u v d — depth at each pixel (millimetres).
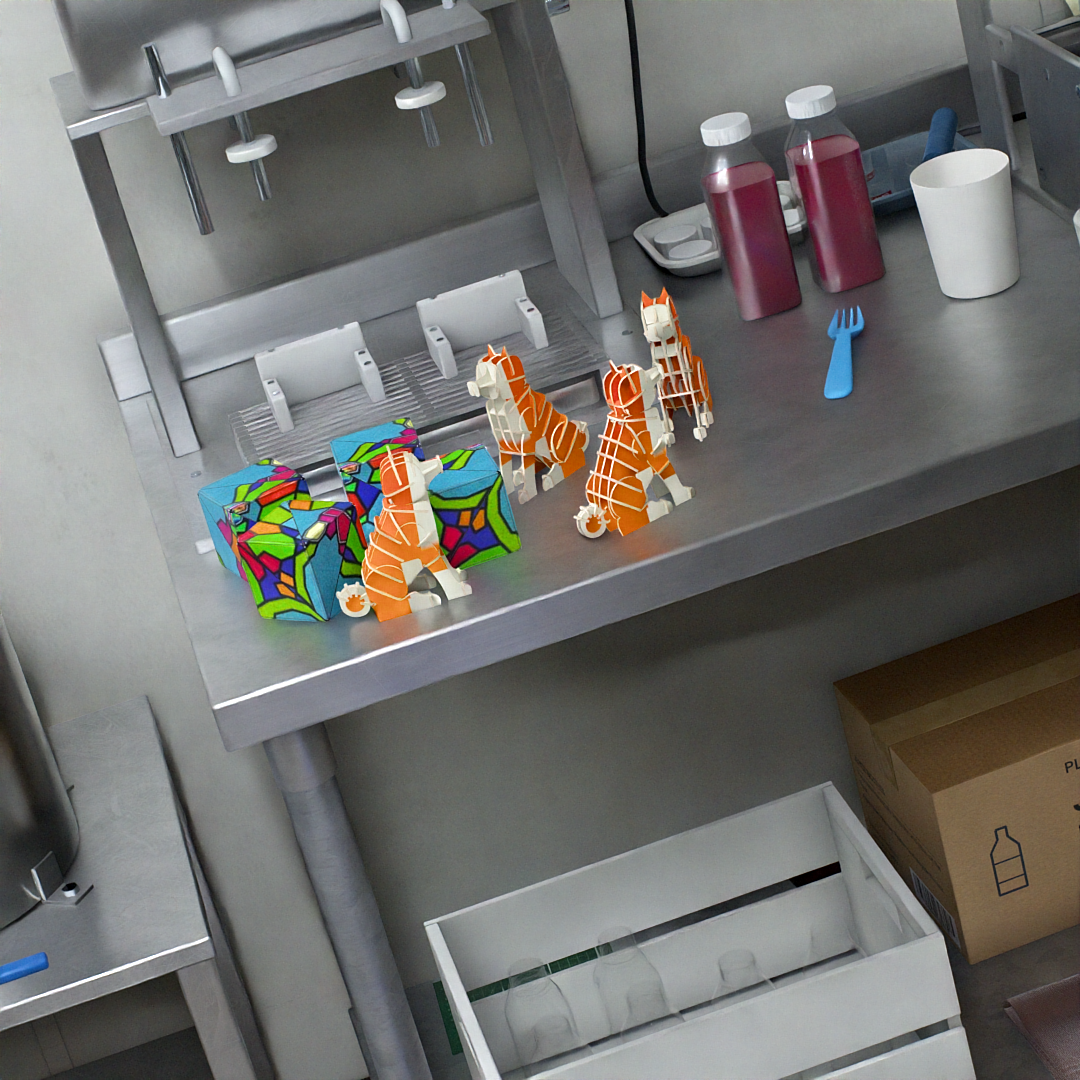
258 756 2923
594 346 2404
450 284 2735
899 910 2584
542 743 2990
